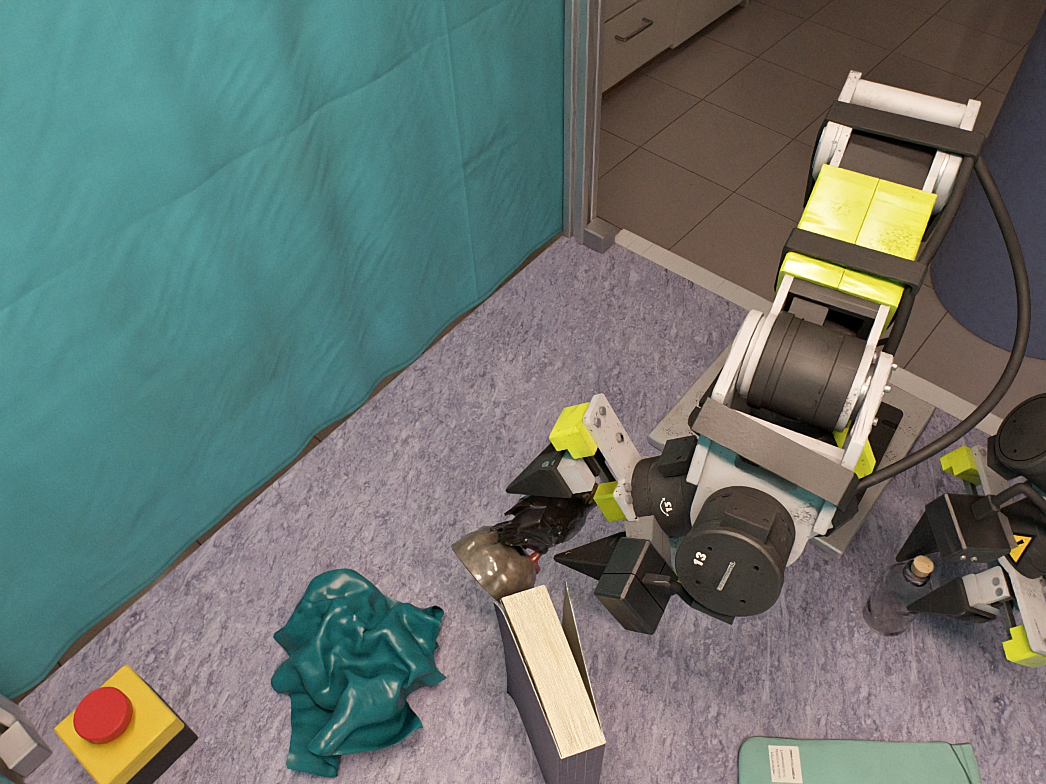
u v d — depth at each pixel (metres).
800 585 0.753
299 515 0.809
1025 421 0.541
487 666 0.714
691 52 2.700
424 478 0.832
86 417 0.620
